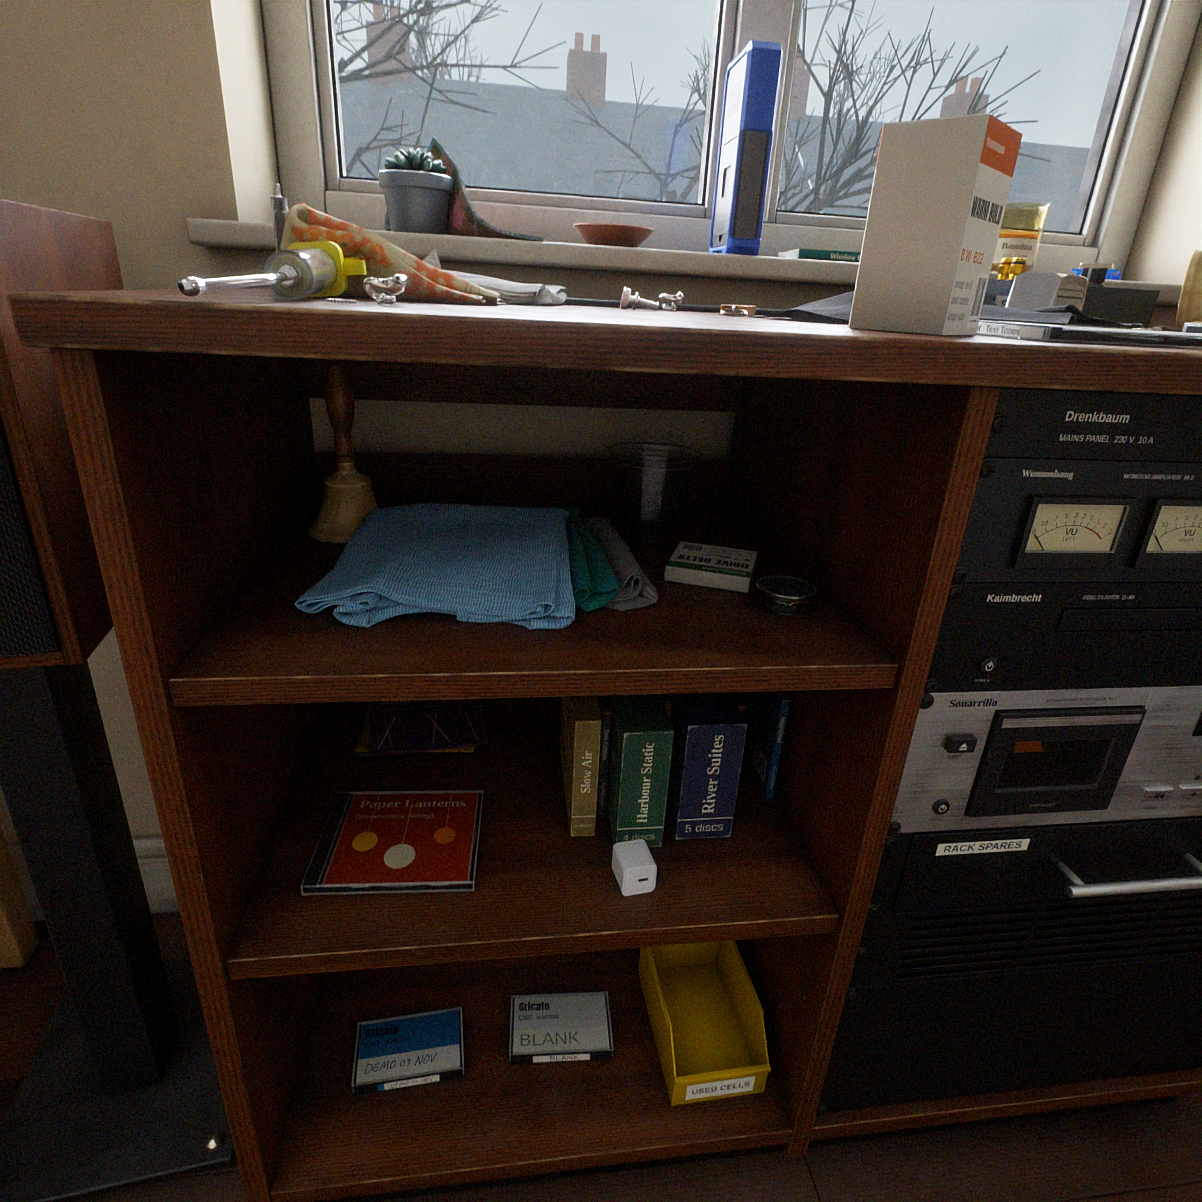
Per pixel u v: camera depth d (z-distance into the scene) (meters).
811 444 0.674
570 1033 0.794
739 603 0.617
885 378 0.429
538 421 0.890
